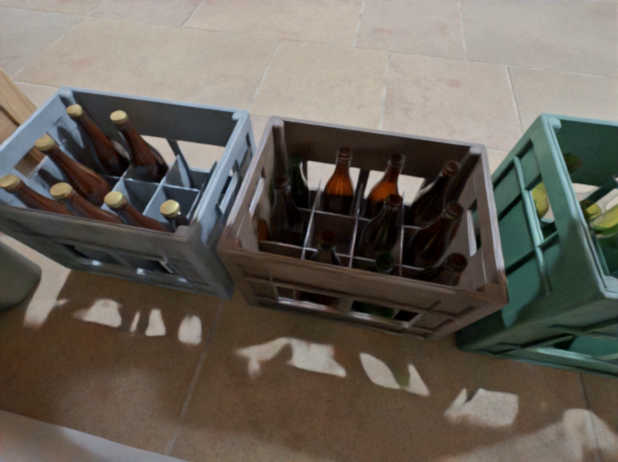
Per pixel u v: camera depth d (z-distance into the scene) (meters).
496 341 0.485
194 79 1.054
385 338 0.608
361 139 0.544
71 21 1.258
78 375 0.568
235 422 0.532
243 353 0.591
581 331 0.390
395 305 0.455
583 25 1.278
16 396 0.549
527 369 0.580
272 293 0.543
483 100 1.007
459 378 0.571
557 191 0.378
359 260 0.565
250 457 0.506
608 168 0.492
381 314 0.622
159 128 0.625
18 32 1.208
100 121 0.641
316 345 0.600
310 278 0.442
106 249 0.500
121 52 1.139
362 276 0.385
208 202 0.448
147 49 1.151
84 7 1.323
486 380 0.569
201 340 0.603
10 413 0.527
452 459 0.507
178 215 0.453
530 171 0.452
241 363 0.581
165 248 0.462
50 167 0.582
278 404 0.546
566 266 0.354
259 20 1.275
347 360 0.586
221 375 0.570
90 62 1.103
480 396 0.556
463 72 1.090
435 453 0.511
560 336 0.423
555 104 1.000
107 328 0.613
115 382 0.562
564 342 0.566
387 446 0.515
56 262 0.632
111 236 0.441
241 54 1.139
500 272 0.391
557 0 1.398
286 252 0.597
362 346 0.599
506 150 0.888
